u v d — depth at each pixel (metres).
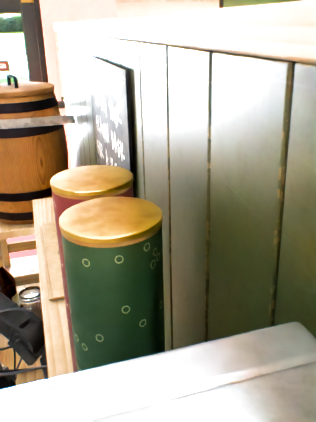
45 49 4.164
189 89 0.430
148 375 0.195
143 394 0.185
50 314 0.844
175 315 0.584
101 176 0.513
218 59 0.358
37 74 4.246
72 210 0.421
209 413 0.175
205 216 0.432
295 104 0.264
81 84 1.227
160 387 0.188
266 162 0.305
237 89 0.333
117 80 0.705
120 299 0.389
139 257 0.383
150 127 0.586
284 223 0.293
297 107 0.262
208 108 0.392
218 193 0.393
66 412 0.177
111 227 0.384
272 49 0.258
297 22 0.232
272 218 0.307
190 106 0.433
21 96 1.443
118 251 0.372
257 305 0.347
